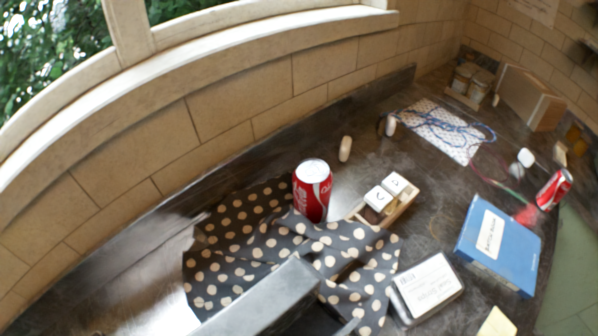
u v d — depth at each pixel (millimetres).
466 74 668
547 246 359
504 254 351
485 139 585
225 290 353
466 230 395
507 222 397
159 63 266
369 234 377
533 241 358
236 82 355
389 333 306
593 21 293
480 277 347
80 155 217
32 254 204
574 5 345
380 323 305
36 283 218
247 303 225
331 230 387
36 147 169
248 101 394
